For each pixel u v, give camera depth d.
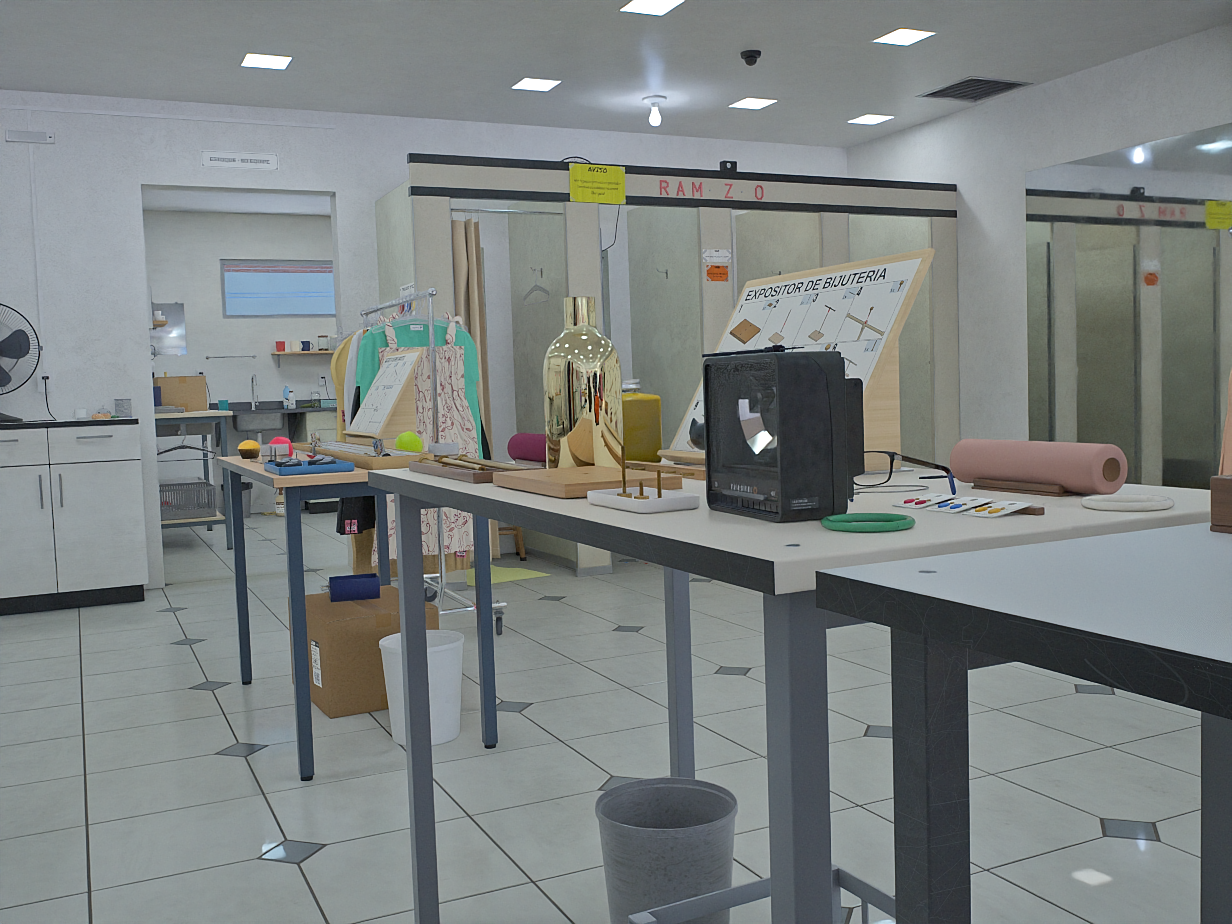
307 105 6.083
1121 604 0.603
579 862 2.336
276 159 6.121
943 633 0.640
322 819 2.621
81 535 5.384
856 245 7.514
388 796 2.757
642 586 5.512
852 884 1.634
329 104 6.079
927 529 0.924
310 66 5.364
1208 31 5.253
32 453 5.280
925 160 7.026
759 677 3.743
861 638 4.251
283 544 7.556
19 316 5.418
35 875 2.359
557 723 3.310
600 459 1.554
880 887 2.171
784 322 1.677
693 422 1.366
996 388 6.600
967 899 0.728
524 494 1.355
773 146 7.467
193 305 9.401
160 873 2.350
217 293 9.478
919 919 0.724
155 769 3.017
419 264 5.415
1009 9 4.877
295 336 9.765
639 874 1.801
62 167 5.681
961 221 6.776
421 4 4.562
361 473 2.877
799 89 6.113
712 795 1.968
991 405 6.644
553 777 2.851
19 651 4.529
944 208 6.771
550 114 6.480
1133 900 2.078
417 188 5.391
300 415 9.554
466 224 5.637
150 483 5.921
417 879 1.874
